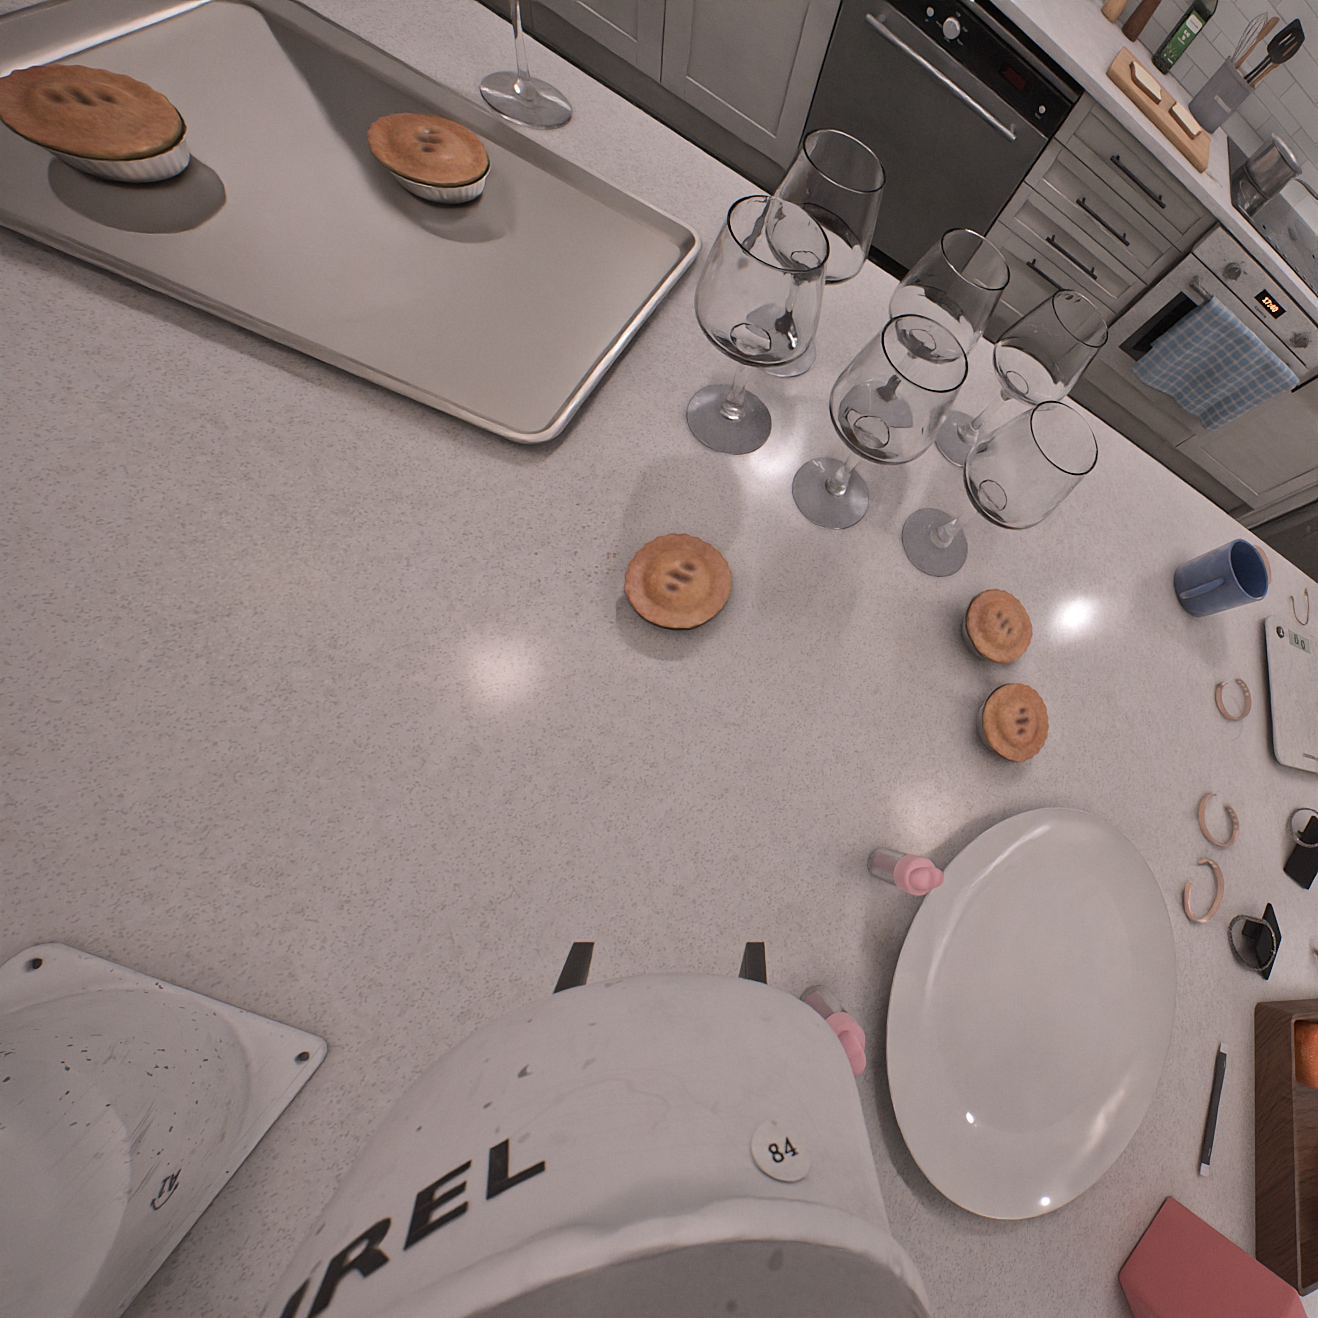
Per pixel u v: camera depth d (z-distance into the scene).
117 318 0.258
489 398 0.354
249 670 0.252
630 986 0.082
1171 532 0.749
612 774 0.332
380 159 0.332
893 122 1.390
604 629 0.355
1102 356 1.888
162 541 0.246
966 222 1.599
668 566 0.361
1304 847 0.670
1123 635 0.633
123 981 0.197
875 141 1.441
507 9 1.347
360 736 0.269
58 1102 0.150
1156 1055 0.455
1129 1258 0.398
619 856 0.319
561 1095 0.063
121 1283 0.161
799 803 0.390
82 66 0.256
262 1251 0.196
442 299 0.354
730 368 0.468
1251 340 1.630
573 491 0.369
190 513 0.255
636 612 0.351
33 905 0.192
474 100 0.409
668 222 0.462
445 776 0.285
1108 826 0.506
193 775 0.230
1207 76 1.576
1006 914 0.441
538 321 0.387
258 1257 0.195
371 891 0.253
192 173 0.292
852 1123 0.079
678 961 0.317
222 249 0.291
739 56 1.325
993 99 1.300
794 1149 0.066
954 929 0.411
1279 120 1.629
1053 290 1.761
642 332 0.433
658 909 0.321
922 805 0.440
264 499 0.274
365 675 0.278
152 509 0.247
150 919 0.209
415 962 0.254
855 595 0.468
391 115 0.343
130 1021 0.180
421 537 0.312
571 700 0.332
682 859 0.338
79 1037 0.165
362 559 0.292
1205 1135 0.474
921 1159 0.332
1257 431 2.073
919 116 1.366
